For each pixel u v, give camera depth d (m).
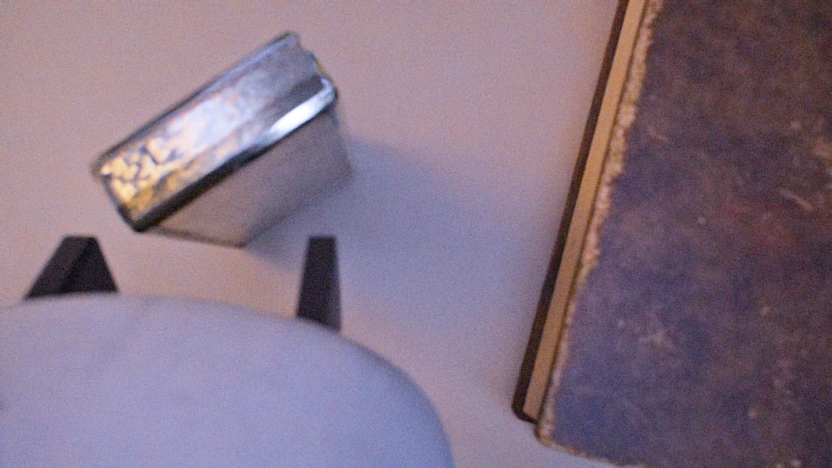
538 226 0.172
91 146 0.168
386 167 0.172
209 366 0.059
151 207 0.102
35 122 0.168
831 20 0.148
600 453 0.139
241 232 0.149
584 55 0.176
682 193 0.144
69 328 0.061
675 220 0.143
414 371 0.168
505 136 0.174
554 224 0.173
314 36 0.173
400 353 0.168
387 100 0.173
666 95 0.145
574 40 0.176
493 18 0.176
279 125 0.103
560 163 0.174
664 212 0.143
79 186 0.168
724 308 0.142
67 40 0.170
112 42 0.170
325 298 0.086
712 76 0.146
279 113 0.103
